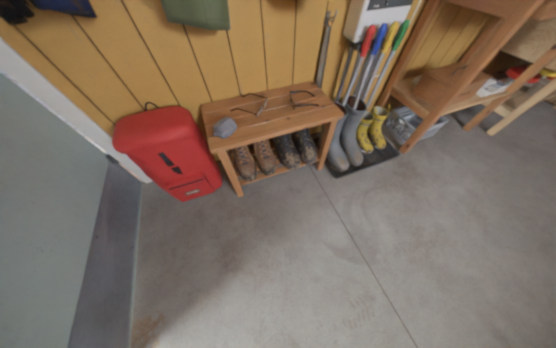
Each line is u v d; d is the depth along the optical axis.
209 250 0.895
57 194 0.601
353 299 0.780
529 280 0.822
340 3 0.756
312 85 0.955
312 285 0.810
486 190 1.095
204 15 0.511
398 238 0.930
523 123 1.456
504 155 1.258
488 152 1.274
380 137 1.261
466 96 1.058
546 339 0.706
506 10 0.666
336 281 0.819
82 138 0.773
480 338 0.708
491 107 1.232
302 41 0.818
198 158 0.843
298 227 0.962
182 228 0.958
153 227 0.961
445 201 1.052
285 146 1.005
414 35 0.967
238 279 0.823
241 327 0.726
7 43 0.519
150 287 0.805
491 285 0.811
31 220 0.510
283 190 1.093
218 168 1.076
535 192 1.088
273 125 0.769
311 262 0.864
